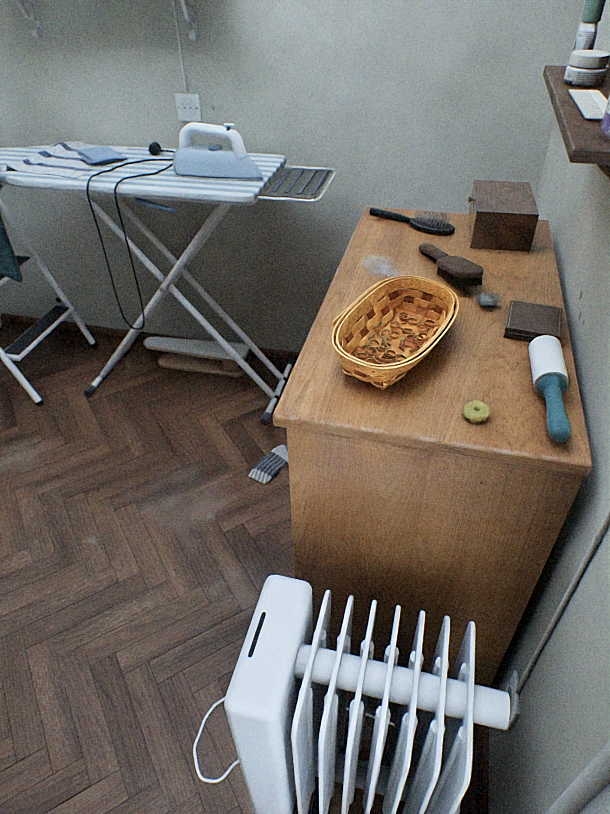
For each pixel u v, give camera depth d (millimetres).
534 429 823
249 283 2304
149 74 1879
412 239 1320
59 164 1863
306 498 990
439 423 837
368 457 886
